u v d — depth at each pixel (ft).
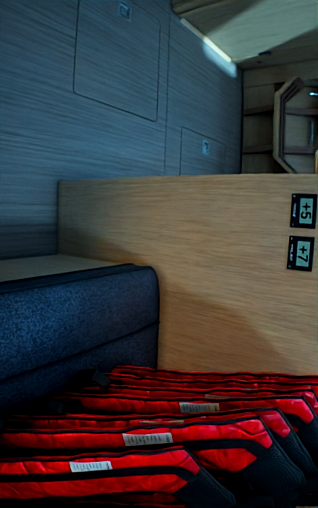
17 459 1.410
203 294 2.834
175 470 1.340
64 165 3.864
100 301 2.415
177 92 5.483
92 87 4.047
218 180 2.676
